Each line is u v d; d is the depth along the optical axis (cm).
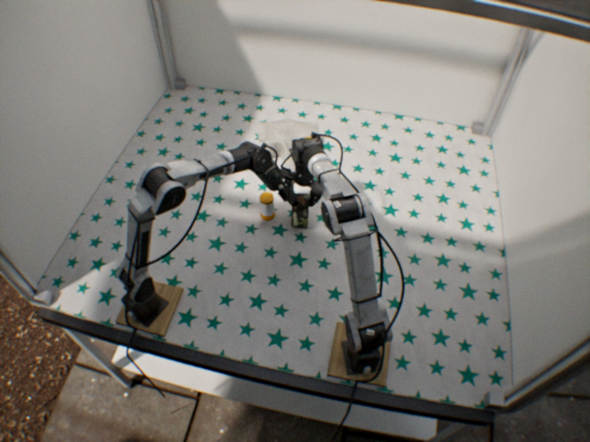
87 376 183.6
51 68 105.6
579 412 169.7
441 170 145.2
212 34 155.0
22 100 97.8
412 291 115.7
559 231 90.6
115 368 163.9
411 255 123.2
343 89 161.6
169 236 127.5
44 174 112.1
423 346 105.6
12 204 101.5
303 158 104.4
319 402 157.7
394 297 114.6
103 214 132.9
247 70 164.7
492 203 135.8
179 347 105.9
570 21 27.0
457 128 159.9
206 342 106.6
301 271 119.9
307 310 112.4
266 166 103.7
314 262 121.8
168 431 169.7
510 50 131.7
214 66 166.5
